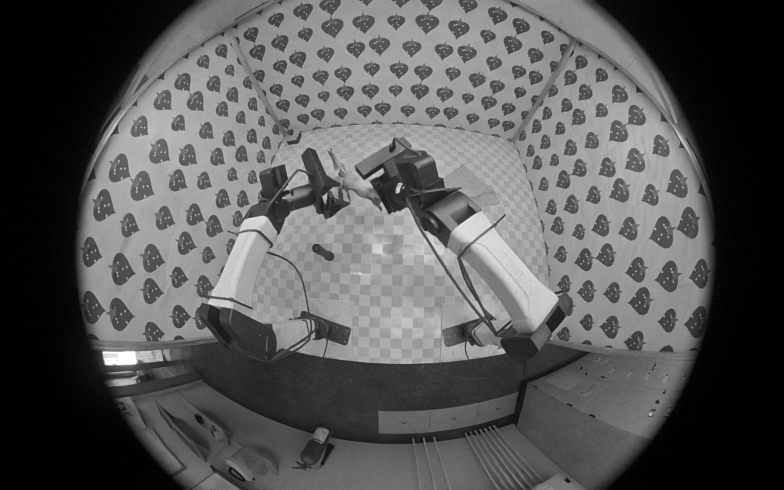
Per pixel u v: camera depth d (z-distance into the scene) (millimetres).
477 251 228
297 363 1268
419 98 663
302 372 1249
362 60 462
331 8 199
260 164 683
